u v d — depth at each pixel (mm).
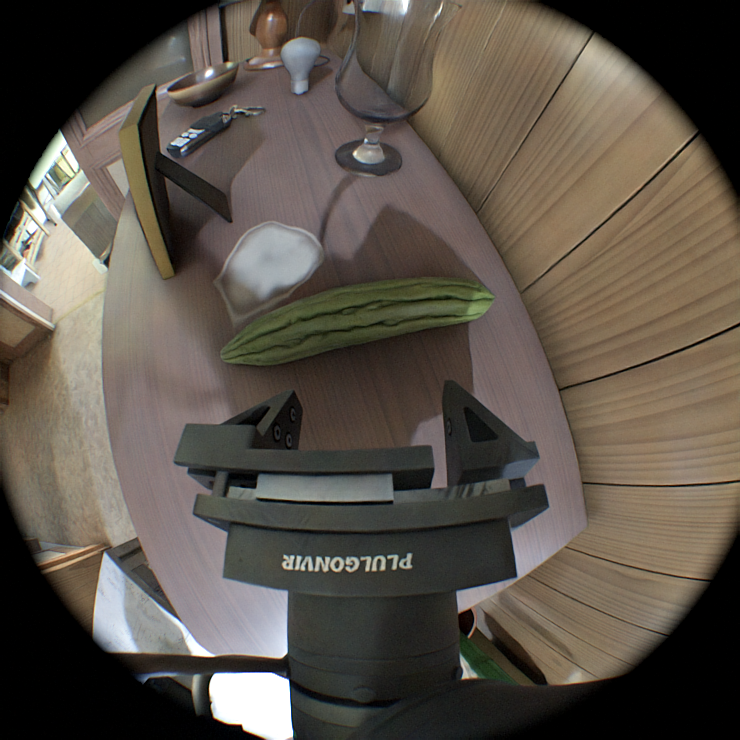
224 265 194
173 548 137
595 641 149
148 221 124
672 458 112
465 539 63
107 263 927
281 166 227
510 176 196
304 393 182
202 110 248
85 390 786
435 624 54
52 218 891
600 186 121
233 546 63
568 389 216
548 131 134
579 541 214
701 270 73
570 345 203
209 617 125
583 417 203
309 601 58
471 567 58
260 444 91
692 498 88
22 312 494
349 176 234
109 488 719
